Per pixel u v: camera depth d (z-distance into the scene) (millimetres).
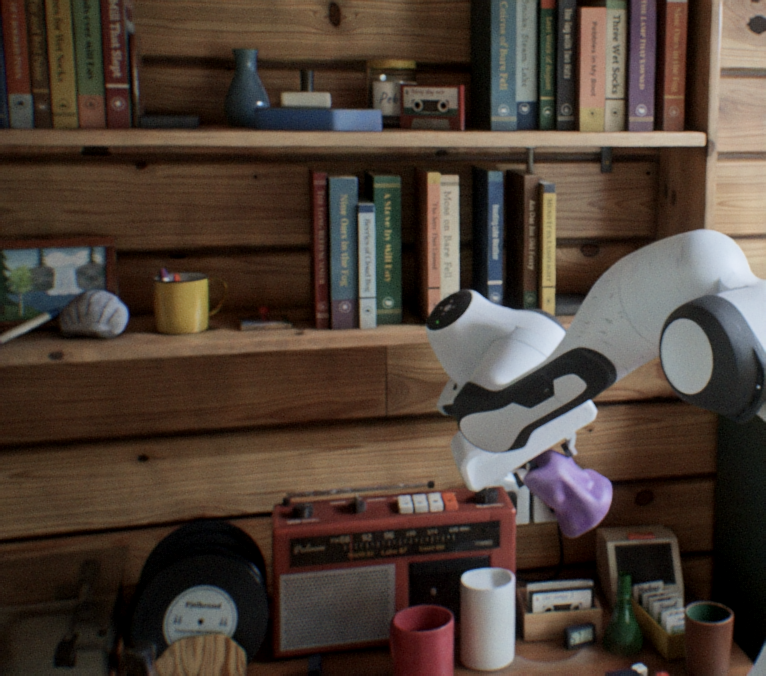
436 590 1741
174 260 1750
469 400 1330
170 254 1759
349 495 1872
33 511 1746
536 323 1393
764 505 1839
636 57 1704
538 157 1897
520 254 1748
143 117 1573
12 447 1742
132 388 1759
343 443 1858
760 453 1847
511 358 1359
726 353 1017
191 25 1711
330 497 1864
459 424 1350
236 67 1674
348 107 1786
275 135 1558
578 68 1705
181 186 1737
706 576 2070
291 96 1604
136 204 1724
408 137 1607
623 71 1716
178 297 1606
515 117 1683
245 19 1729
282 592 1660
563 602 1756
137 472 1778
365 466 1873
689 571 2059
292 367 1819
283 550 1653
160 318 1616
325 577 1672
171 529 1808
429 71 1818
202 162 1745
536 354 1369
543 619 1741
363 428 1863
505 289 1896
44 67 1509
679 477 2048
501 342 1383
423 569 1705
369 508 1726
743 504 1918
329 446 1852
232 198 1759
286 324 1657
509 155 1883
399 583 1701
